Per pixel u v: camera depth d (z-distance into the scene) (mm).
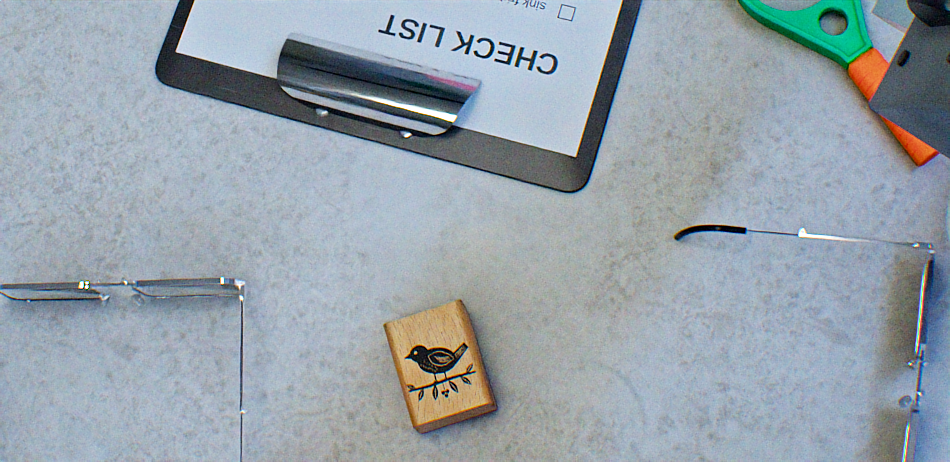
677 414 815
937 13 581
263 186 898
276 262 883
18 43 956
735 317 825
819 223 832
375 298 866
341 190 889
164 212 904
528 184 870
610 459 814
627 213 854
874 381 799
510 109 881
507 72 888
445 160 881
